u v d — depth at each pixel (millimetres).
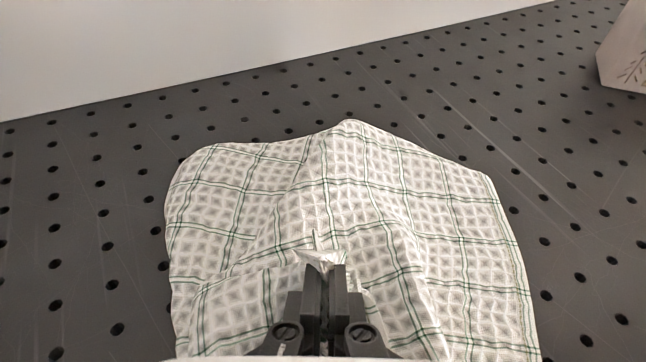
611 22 413
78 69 270
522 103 311
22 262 203
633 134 290
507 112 303
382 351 118
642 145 282
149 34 274
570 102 314
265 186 228
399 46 364
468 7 391
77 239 213
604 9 431
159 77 299
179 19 276
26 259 204
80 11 247
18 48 246
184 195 216
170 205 216
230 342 150
